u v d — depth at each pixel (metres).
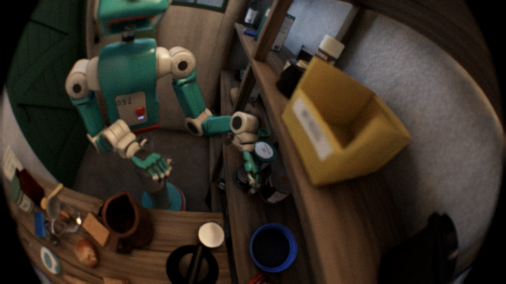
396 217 0.228
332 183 0.215
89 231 0.251
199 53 1.118
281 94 0.359
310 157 0.217
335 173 0.187
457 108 0.119
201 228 0.395
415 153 0.237
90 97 0.258
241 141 0.406
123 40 0.241
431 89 0.189
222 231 0.411
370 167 0.239
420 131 0.227
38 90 0.251
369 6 0.289
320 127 0.199
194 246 0.335
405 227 0.218
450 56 0.108
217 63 1.219
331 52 0.358
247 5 0.852
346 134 0.350
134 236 0.259
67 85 0.174
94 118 0.301
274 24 0.382
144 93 0.353
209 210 1.273
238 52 1.177
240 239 0.474
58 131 0.559
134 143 0.291
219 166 0.896
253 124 0.418
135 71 0.282
